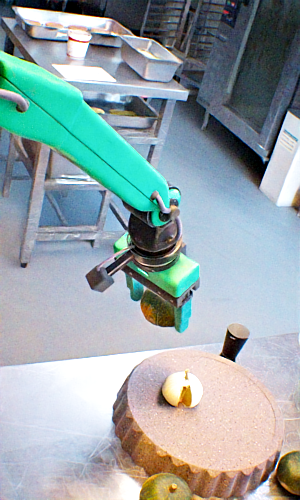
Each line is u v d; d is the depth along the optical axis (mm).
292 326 2766
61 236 2630
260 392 985
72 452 853
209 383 975
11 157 2989
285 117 3729
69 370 992
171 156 4095
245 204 3745
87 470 833
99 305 2554
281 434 912
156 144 2540
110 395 968
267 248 3338
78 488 803
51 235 2605
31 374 963
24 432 861
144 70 2370
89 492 802
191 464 824
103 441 884
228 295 2854
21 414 888
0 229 2850
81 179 2679
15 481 787
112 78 2315
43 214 3060
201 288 2849
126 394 911
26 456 826
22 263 2630
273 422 932
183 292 775
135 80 2369
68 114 490
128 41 2570
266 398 976
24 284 2547
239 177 4082
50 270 2676
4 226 2880
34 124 470
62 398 937
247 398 966
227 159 4304
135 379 941
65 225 2786
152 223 696
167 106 2453
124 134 2471
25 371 965
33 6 7028
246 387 987
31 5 7052
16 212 3013
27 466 813
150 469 846
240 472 836
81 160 538
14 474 796
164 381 954
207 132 4678
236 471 832
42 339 2292
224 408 934
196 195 3679
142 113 2670
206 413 916
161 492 774
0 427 858
